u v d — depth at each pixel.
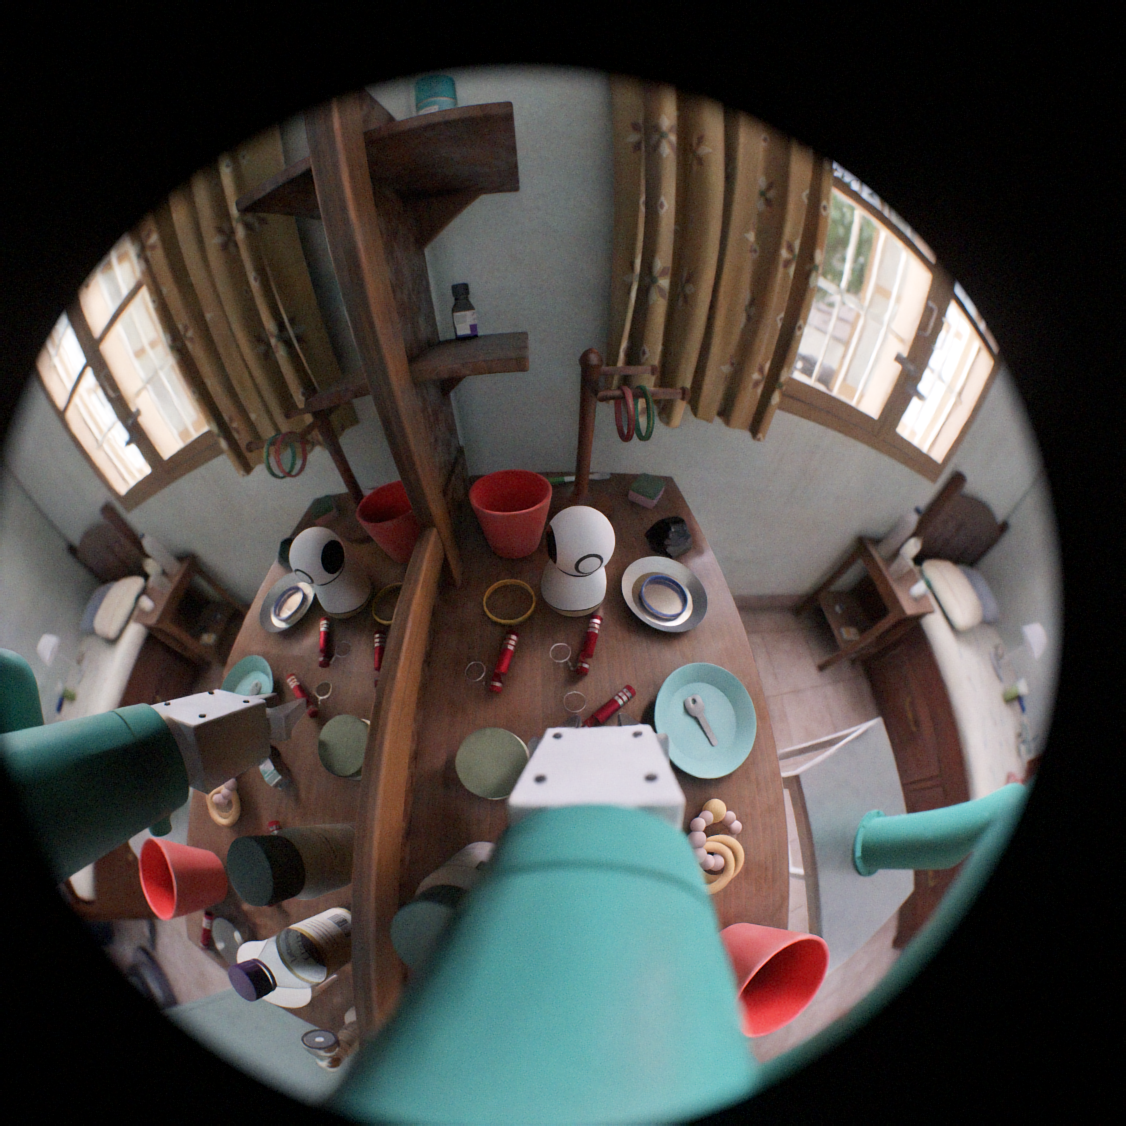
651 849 0.056
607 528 0.283
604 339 0.425
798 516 0.725
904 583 0.571
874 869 0.157
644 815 0.071
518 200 0.204
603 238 0.256
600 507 0.459
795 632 1.095
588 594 0.336
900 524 0.533
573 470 0.698
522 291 0.355
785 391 0.425
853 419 0.405
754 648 1.078
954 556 0.579
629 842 0.058
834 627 0.892
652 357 0.343
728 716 0.282
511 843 0.070
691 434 0.577
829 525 0.726
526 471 0.394
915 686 0.580
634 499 0.487
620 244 0.222
